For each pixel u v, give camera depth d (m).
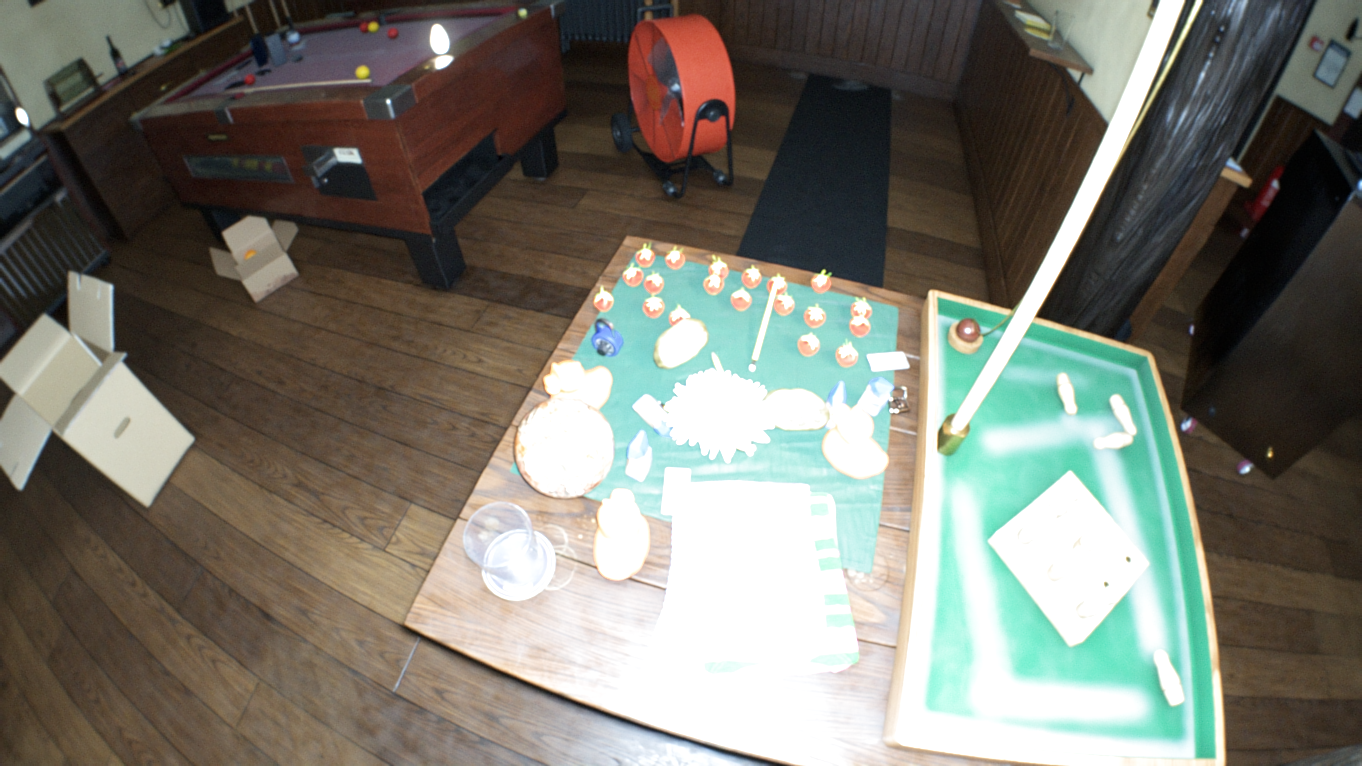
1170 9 0.279
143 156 2.336
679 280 0.990
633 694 0.559
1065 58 1.314
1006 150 2.131
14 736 0.758
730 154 2.287
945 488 0.710
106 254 2.226
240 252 2.070
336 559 1.335
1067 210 1.440
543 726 1.113
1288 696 1.000
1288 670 1.052
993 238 2.138
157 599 1.173
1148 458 0.735
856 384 0.845
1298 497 1.446
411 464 1.546
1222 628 1.181
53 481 1.364
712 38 2.008
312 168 1.500
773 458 0.759
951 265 2.202
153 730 0.931
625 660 0.584
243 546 1.325
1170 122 0.873
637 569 0.631
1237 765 0.914
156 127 1.631
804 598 0.596
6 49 1.377
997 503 0.693
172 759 0.897
